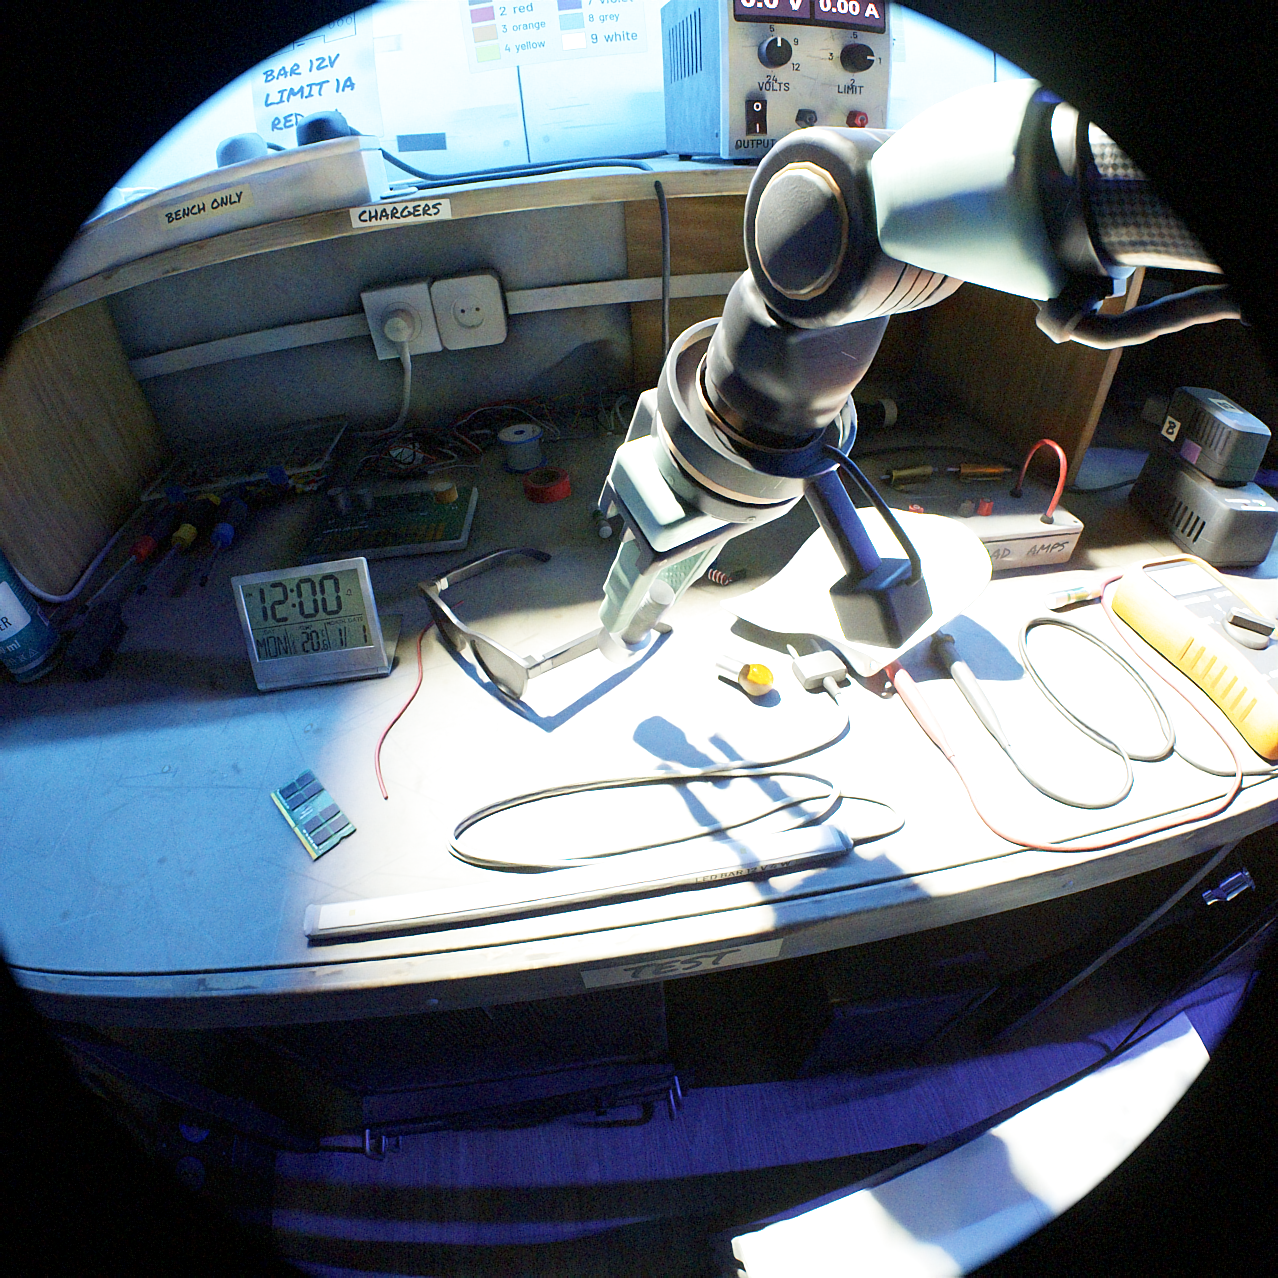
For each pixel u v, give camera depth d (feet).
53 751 1.398
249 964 1.002
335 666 1.509
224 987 0.971
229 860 1.160
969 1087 2.837
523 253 2.389
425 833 1.194
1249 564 1.660
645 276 2.488
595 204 2.301
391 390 2.682
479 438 2.633
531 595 1.757
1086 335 0.348
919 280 0.448
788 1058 3.039
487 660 1.435
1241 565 1.665
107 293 1.242
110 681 1.590
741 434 0.770
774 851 1.087
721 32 1.158
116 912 1.072
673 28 1.528
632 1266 2.389
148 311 2.260
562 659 1.370
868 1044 2.882
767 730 1.338
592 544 1.941
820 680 1.403
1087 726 1.269
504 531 2.032
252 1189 2.412
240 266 2.231
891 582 0.629
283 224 1.241
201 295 2.271
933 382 2.556
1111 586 1.643
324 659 1.502
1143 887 1.888
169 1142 2.376
